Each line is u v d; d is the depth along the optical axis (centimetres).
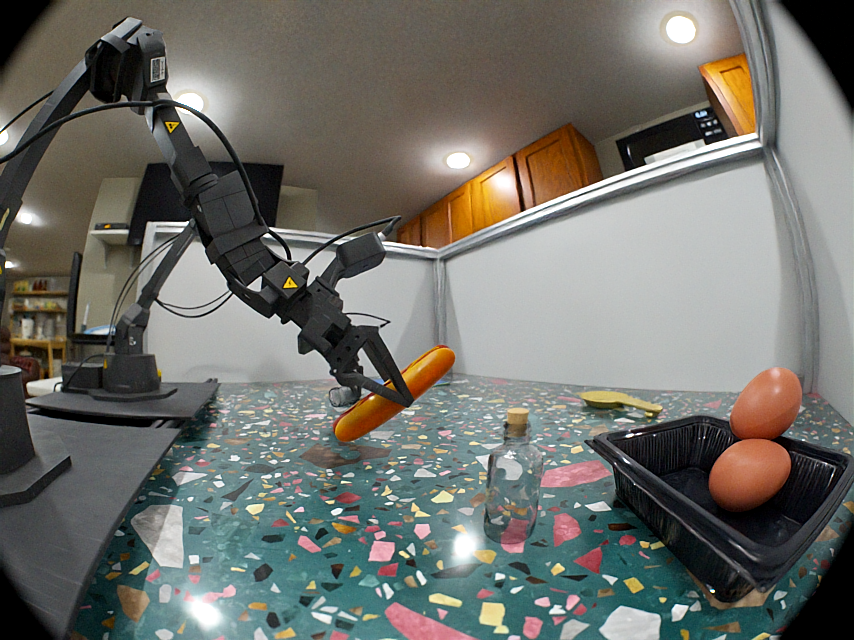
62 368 27.8
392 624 9.2
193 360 81.5
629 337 62.0
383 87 106.6
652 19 40.6
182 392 47.9
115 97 13.1
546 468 27.5
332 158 163.6
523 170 149.9
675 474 18.5
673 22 35.6
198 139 116.5
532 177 145.8
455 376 112.6
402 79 102.0
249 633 6.7
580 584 10.2
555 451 31.8
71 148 66.1
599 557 12.0
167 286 77.7
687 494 14.6
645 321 58.2
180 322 79.9
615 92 89.9
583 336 74.5
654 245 55.2
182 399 42.0
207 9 42.0
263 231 25.7
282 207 189.0
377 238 28.6
